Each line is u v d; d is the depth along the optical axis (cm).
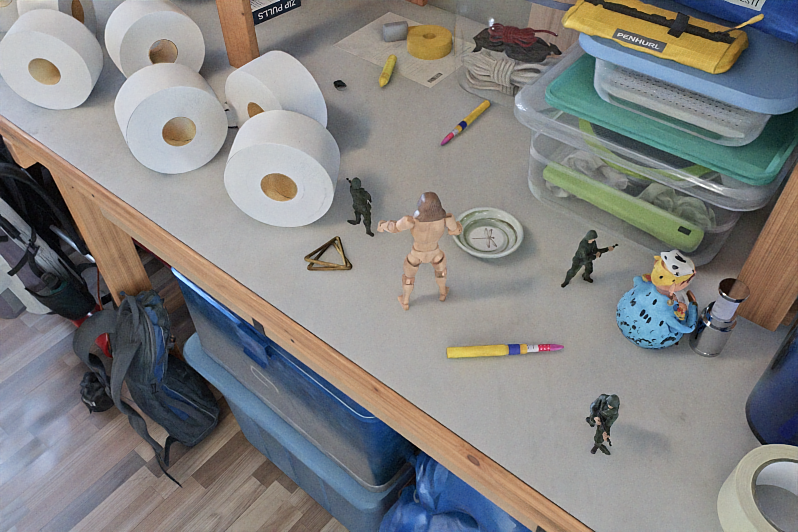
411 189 101.4
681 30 76.4
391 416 87.1
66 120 115.6
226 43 122.5
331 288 88.5
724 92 72.6
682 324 77.8
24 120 115.9
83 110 117.5
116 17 112.6
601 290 87.2
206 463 179.2
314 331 83.8
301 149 86.5
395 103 116.7
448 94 118.2
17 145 128.6
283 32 134.3
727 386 77.1
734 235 93.3
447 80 121.2
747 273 79.2
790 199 70.6
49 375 199.3
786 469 66.5
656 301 76.9
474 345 81.8
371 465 123.1
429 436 83.0
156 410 163.9
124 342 159.5
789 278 76.0
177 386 168.5
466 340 82.3
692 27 77.5
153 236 107.4
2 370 200.9
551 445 72.6
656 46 76.2
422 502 116.9
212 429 183.7
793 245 73.4
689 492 68.8
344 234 95.2
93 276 225.8
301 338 84.8
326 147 90.5
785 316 81.6
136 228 110.7
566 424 74.3
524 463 71.3
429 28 128.8
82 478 177.2
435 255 79.8
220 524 168.0
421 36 127.3
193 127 102.1
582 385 77.6
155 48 121.5
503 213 94.2
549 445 72.6
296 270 90.8
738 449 71.8
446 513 118.3
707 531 66.1
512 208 98.0
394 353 81.3
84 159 108.2
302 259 92.1
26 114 117.1
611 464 71.0
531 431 73.8
